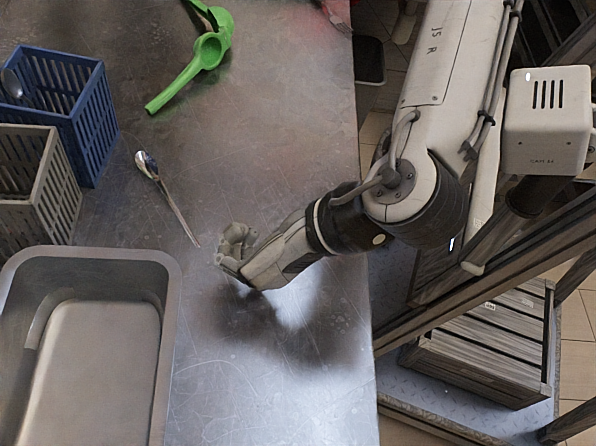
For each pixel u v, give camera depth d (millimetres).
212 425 513
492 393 1255
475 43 408
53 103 673
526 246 688
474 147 409
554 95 503
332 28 923
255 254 475
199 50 769
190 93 778
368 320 603
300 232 455
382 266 1477
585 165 540
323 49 885
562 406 1490
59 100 733
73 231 610
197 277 604
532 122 487
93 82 584
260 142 741
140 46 823
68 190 592
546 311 1295
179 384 532
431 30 424
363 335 591
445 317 902
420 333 987
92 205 641
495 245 699
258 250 474
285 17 923
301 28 910
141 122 731
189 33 859
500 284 764
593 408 1019
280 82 821
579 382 1541
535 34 1480
